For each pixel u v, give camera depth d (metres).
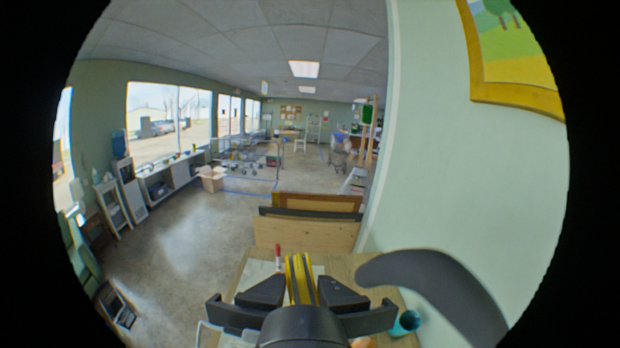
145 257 0.877
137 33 0.448
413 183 0.466
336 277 0.473
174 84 2.086
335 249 0.977
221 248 1.447
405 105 0.524
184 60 1.687
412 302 0.302
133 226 1.157
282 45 1.728
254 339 0.052
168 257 1.054
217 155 4.346
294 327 0.052
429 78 0.361
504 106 0.121
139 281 0.575
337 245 0.965
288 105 8.142
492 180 0.167
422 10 0.273
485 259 0.135
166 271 0.885
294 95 6.995
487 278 0.106
